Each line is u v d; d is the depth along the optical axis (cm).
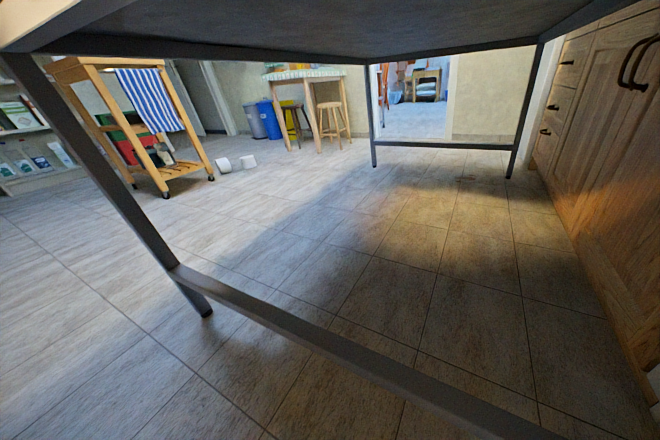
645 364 43.6
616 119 65.3
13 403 58.0
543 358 57.2
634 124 57.5
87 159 47.4
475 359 58.2
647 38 55.2
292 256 99.6
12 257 116.8
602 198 67.4
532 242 95.0
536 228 102.9
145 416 53.3
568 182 91.1
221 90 364.7
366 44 91.2
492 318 67.5
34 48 37.3
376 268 89.2
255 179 190.1
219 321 74.1
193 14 40.2
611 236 59.6
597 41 84.9
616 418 46.6
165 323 75.0
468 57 206.9
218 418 51.9
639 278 48.4
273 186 173.2
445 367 57.2
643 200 50.7
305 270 91.4
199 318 75.7
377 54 131.0
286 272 91.3
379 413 50.4
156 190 186.2
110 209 160.1
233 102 368.2
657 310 42.9
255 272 92.7
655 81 52.6
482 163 180.0
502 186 142.2
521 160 178.9
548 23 81.7
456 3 48.0
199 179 201.9
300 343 45.2
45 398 58.4
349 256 96.6
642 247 48.9
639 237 50.2
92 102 246.2
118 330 74.2
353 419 49.8
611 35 75.4
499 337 62.5
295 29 57.2
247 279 89.6
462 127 238.1
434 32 78.8
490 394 51.7
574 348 58.6
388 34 74.8
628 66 63.8
